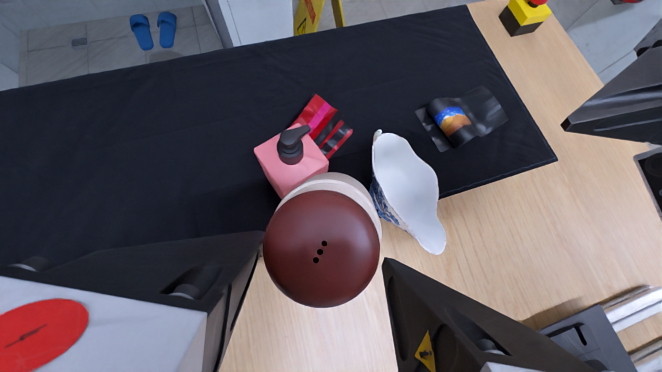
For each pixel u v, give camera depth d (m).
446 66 0.599
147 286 0.051
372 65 0.584
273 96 0.540
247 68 0.556
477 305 0.082
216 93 0.532
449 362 0.060
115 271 0.053
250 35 0.927
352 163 0.508
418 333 0.074
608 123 0.115
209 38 1.608
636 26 0.989
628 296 0.460
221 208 0.460
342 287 0.082
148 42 1.541
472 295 0.452
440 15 0.642
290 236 0.082
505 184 0.521
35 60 1.471
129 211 0.449
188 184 0.470
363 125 0.536
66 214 0.440
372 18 1.761
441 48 0.615
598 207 0.521
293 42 0.582
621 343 0.412
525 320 0.446
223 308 0.061
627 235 0.508
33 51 1.487
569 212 0.513
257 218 0.462
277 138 0.373
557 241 0.493
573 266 0.481
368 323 0.426
